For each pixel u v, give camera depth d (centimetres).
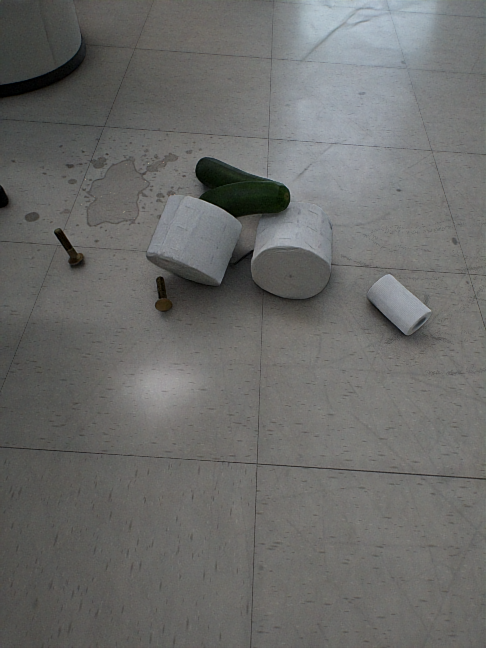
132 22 109.7
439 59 106.4
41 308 61.2
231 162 80.9
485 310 64.6
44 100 89.1
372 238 71.7
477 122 92.0
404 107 93.9
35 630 41.2
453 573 45.4
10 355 56.9
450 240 72.3
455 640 42.2
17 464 49.4
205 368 57.2
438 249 71.0
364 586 44.4
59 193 74.2
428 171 82.1
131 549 45.2
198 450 51.2
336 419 54.1
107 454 50.5
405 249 70.7
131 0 116.6
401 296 59.4
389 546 46.5
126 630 41.5
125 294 63.2
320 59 103.7
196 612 42.5
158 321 60.9
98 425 52.3
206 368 57.2
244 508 47.9
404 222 74.1
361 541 46.6
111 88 92.7
